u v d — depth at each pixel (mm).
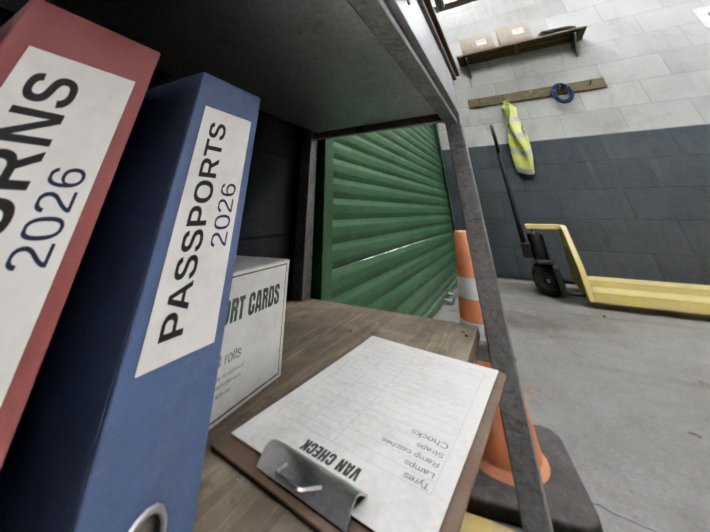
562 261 2183
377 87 565
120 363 143
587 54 2699
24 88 136
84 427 137
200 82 224
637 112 2339
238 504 217
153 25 376
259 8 345
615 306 1604
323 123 794
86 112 155
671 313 1492
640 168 2190
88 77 160
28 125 135
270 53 443
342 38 405
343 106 666
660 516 501
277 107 671
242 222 680
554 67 2792
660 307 1451
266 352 375
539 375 932
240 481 235
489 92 2999
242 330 349
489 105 2927
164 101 237
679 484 559
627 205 2139
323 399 331
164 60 462
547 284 1820
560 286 1679
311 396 336
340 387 354
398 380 367
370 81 539
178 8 345
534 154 2567
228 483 234
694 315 1462
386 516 203
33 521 128
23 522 130
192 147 204
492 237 2460
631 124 2326
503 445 568
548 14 3042
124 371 143
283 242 781
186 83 233
